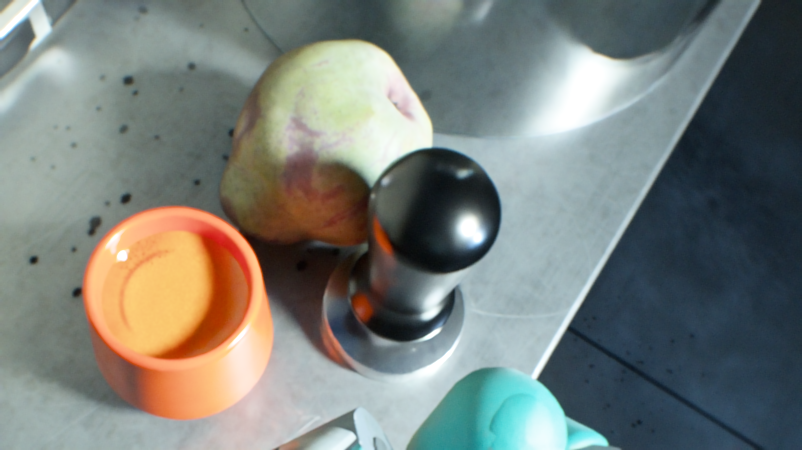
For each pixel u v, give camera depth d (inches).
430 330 12.21
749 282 52.88
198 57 14.41
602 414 49.29
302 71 11.33
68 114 13.84
